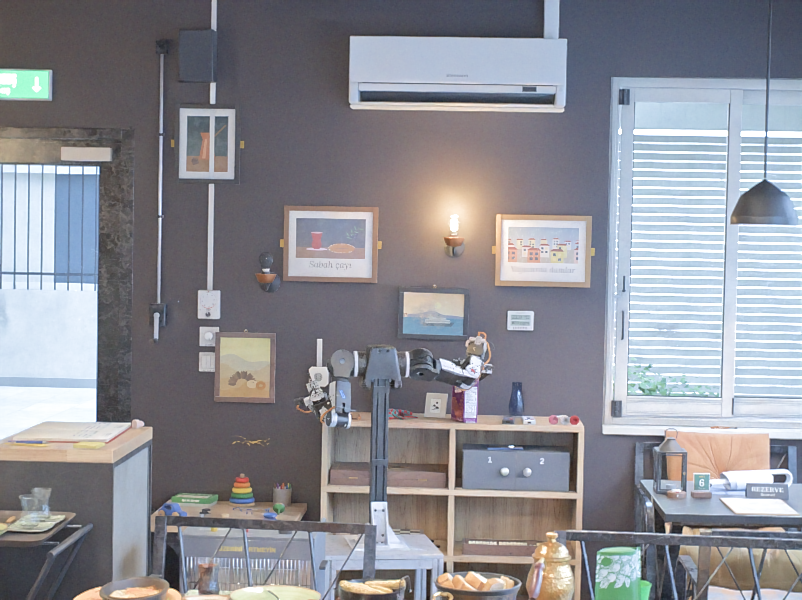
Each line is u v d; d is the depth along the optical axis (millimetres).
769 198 5819
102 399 7287
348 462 6997
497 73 6776
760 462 6826
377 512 6280
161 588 4090
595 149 6976
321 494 6746
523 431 7033
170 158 7071
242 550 5078
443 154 7010
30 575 5014
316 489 7097
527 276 7001
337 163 7035
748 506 5719
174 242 7085
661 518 6162
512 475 6728
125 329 7112
